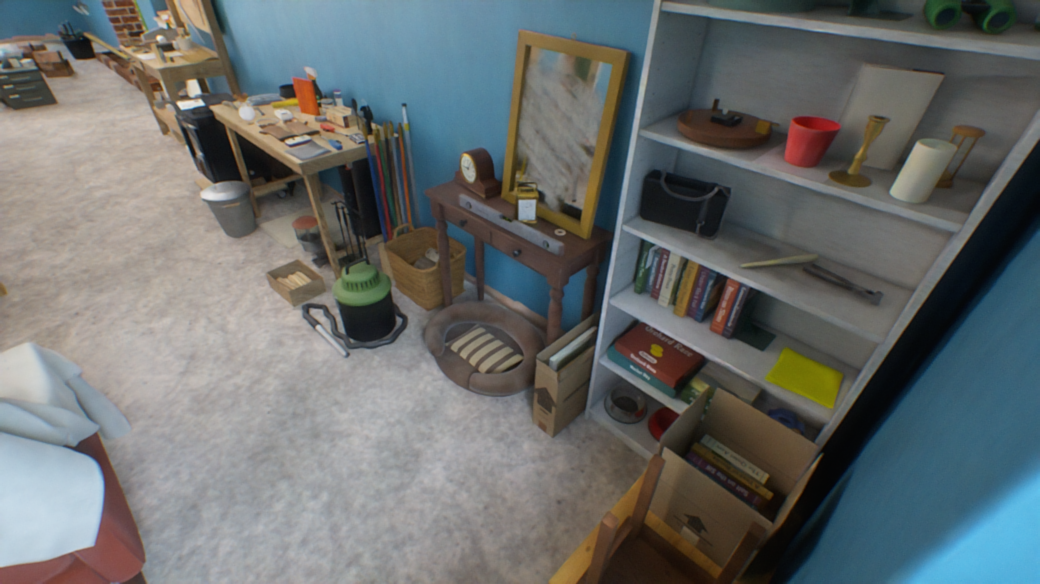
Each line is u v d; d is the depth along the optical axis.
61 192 3.831
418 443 2.098
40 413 1.371
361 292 2.433
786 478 1.383
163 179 4.060
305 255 3.223
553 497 1.917
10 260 3.098
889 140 1.157
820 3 1.206
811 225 1.439
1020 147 0.874
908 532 0.558
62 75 6.271
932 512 0.523
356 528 1.805
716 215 1.471
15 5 7.489
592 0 1.645
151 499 1.880
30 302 2.782
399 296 2.901
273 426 2.152
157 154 4.460
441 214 2.319
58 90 5.846
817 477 1.831
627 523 1.413
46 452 1.208
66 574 1.397
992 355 0.679
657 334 1.944
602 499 1.916
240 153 3.279
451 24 2.165
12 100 5.212
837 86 1.252
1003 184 0.909
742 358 1.548
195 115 3.238
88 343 2.535
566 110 1.848
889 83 1.102
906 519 0.595
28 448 1.172
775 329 1.664
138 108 5.434
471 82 2.233
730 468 1.404
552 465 2.029
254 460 2.019
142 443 2.073
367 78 2.840
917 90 1.086
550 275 1.915
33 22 7.686
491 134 2.289
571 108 1.829
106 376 2.361
